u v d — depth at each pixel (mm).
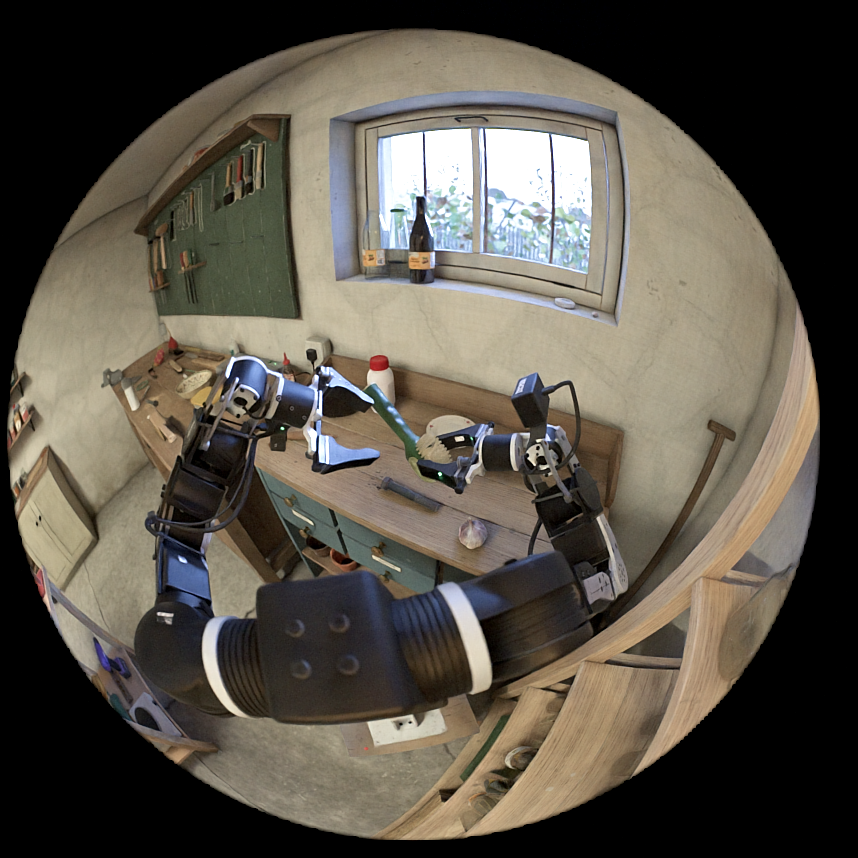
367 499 688
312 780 540
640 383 626
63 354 979
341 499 688
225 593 1299
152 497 1770
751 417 436
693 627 152
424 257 751
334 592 189
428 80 359
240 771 453
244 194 781
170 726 404
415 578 767
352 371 1051
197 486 321
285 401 371
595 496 388
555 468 409
